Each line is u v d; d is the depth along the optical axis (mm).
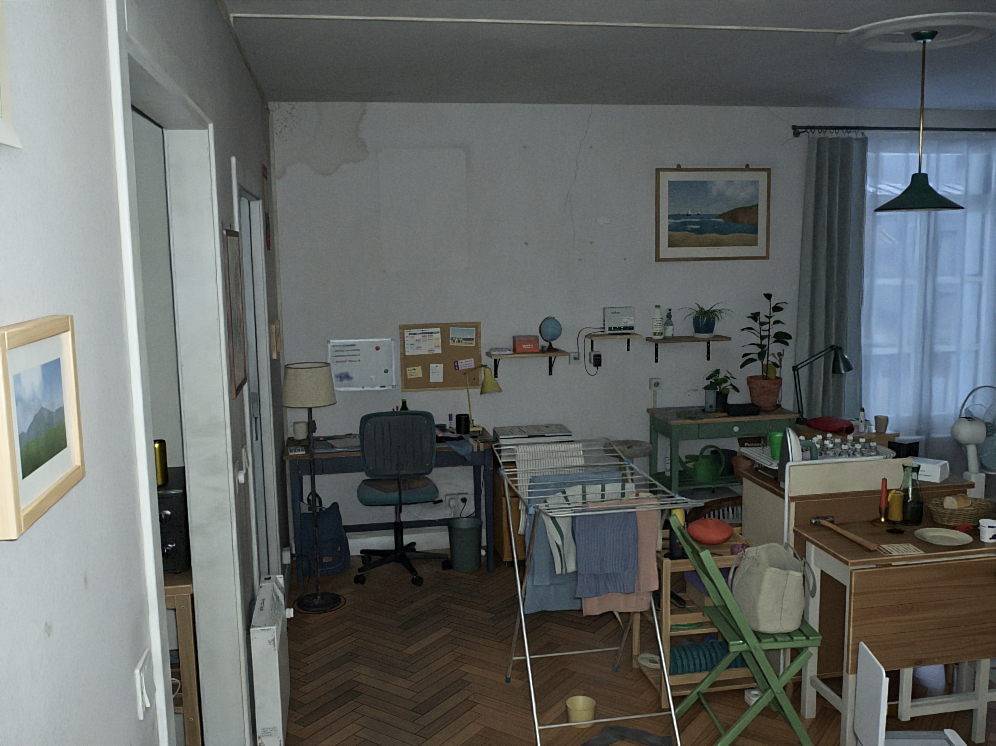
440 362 5354
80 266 1165
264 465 4219
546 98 5095
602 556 2868
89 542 1153
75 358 1034
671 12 3250
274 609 2981
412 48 3761
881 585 3031
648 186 5455
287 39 3553
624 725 3423
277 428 4711
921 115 3661
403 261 5253
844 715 3163
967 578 3088
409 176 5198
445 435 5198
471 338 5367
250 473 3134
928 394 5915
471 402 5431
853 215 5593
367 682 3805
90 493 1168
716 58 4070
